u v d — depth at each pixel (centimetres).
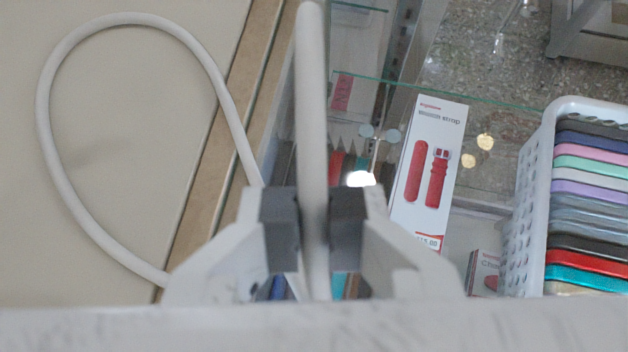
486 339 6.9
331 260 11.4
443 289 8.7
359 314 7.4
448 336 7.0
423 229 41.1
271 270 11.6
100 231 24.9
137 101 28.2
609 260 36.9
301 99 11.0
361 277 47.4
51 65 28.3
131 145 27.3
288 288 46.9
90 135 27.5
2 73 28.9
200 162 27.3
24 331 7.1
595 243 35.8
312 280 12.8
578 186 37.4
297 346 6.9
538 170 37.1
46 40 29.7
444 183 42.6
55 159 26.3
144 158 27.0
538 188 36.3
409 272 9.1
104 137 27.4
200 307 7.6
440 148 43.7
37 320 7.4
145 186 26.4
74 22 30.1
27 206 26.0
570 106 39.0
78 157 27.0
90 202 26.1
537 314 7.3
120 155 27.1
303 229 11.8
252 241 10.4
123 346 6.9
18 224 25.7
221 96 27.3
